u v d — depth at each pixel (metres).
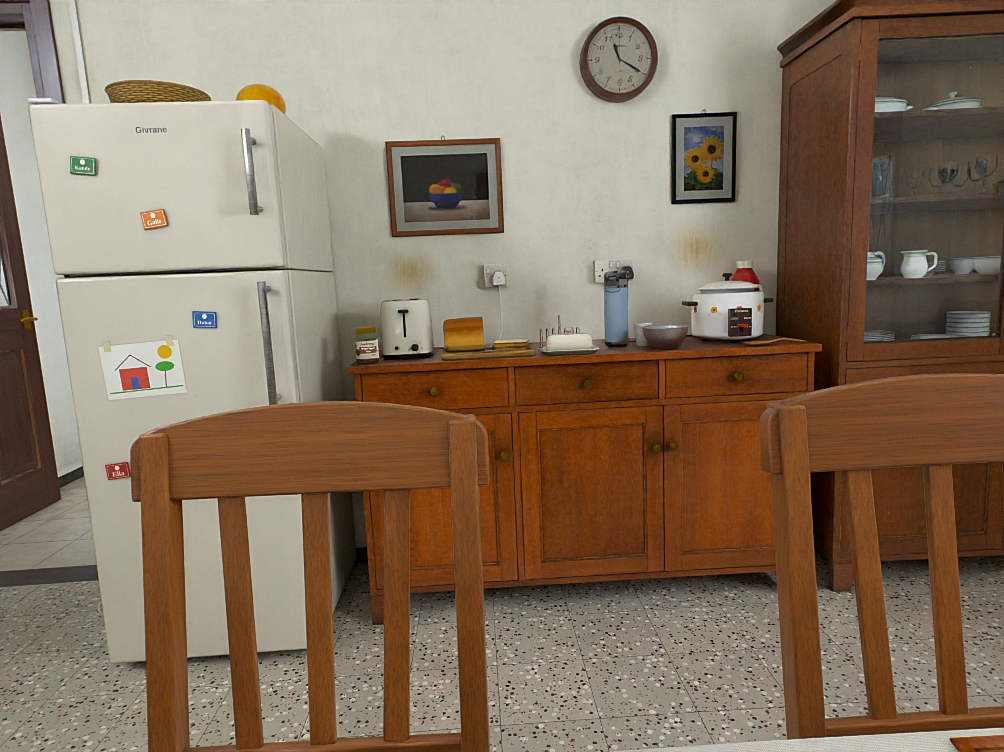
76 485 3.808
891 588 2.198
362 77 2.301
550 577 2.104
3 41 3.525
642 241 2.433
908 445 0.747
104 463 1.789
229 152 1.684
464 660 0.733
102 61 2.255
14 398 3.226
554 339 2.022
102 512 1.809
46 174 1.672
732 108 2.378
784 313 2.424
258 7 2.252
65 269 1.708
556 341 2.021
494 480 2.051
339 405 0.740
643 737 1.540
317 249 2.131
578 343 2.022
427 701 1.703
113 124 1.662
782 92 2.360
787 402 0.743
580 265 2.436
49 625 2.199
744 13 2.331
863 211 2.006
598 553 2.108
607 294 2.144
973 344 2.086
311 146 2.123
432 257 2.405
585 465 2.062
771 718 1.589
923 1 1.917
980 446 0.752
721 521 2.112
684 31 2.330
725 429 2.066
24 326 3.313
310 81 2.295
